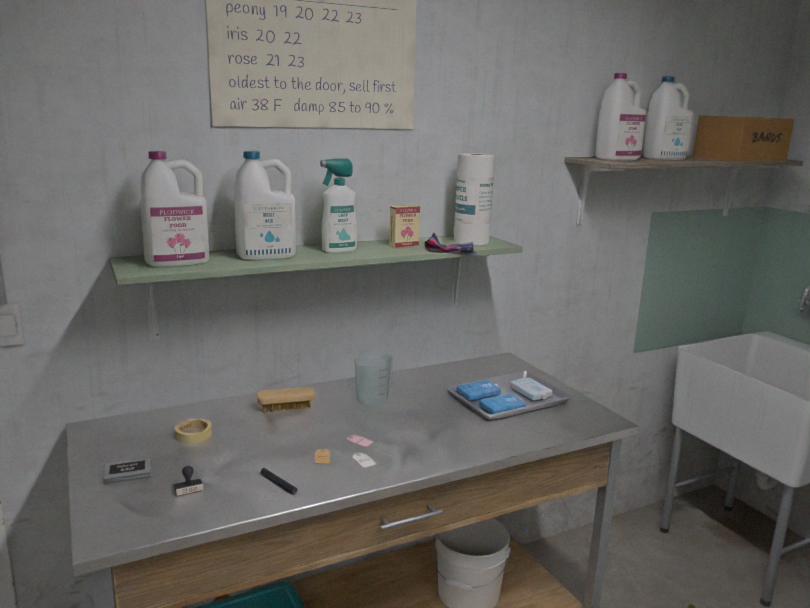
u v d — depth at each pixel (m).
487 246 2.149
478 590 2.166
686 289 2.923
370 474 1.682
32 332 1.801
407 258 1.984
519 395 2.169
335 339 2.217
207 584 1.514
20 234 1.728
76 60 1.683
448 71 2.148
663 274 2.833
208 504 1.536
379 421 1.963
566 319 2.656
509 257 2.450
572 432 1.937
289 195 1.852
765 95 2.831
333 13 1.934
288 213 1.854
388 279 2.248
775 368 2.924
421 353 2.387
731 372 2.561
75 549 1.369
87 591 2.060
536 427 1.959
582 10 2.314
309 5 1.898
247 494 1.580
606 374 2.841
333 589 2.293
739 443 2.571
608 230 2.633
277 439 1.839
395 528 1.717
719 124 2.579
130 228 1.843
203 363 2.036
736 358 2.983
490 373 2.343
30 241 1.742
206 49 1.811
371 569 2.397
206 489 1.594
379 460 1.749
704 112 2.699
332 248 1.969
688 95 2.469
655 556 2.837
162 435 1.839
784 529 2.477
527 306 2.549
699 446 3.266
